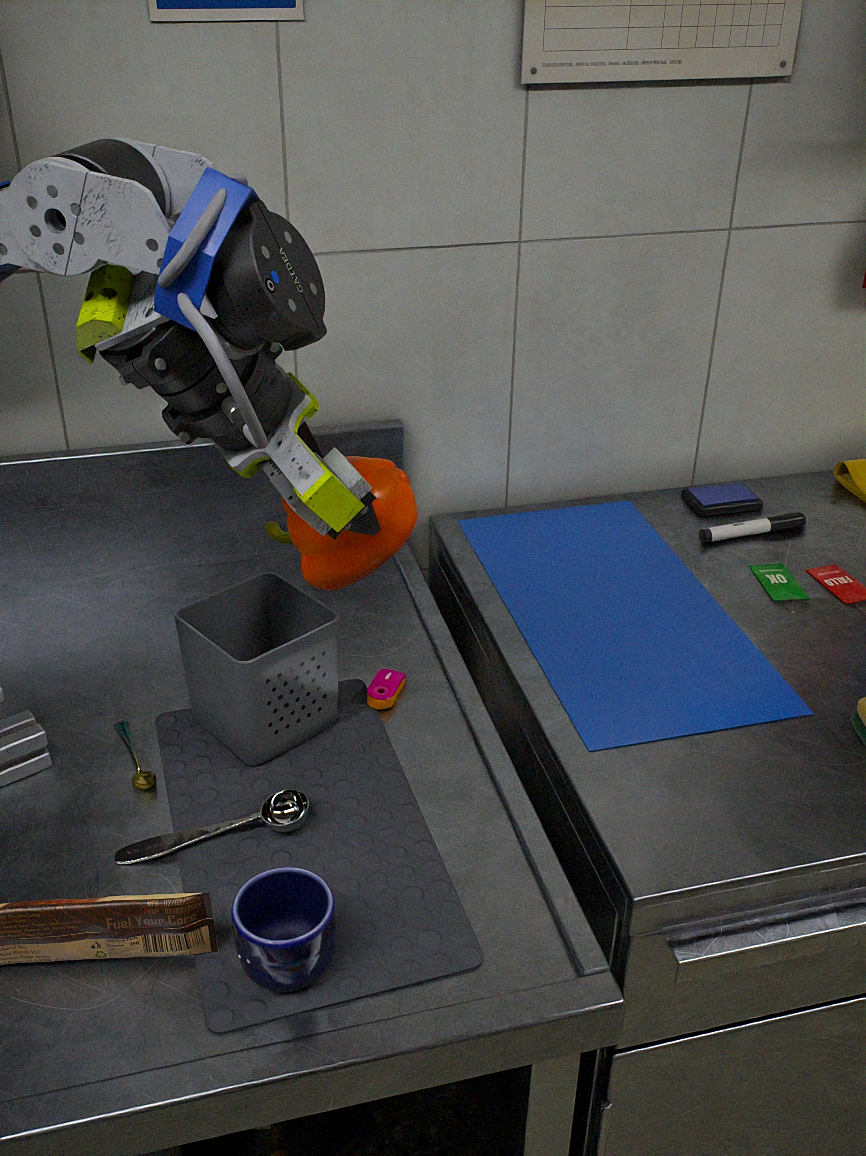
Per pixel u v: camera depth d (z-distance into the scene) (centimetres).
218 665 96.0
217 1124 74.4
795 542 132.2
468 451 134.3
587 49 113.3
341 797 97.1
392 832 93.6
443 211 118.9
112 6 101.8
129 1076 73.7
